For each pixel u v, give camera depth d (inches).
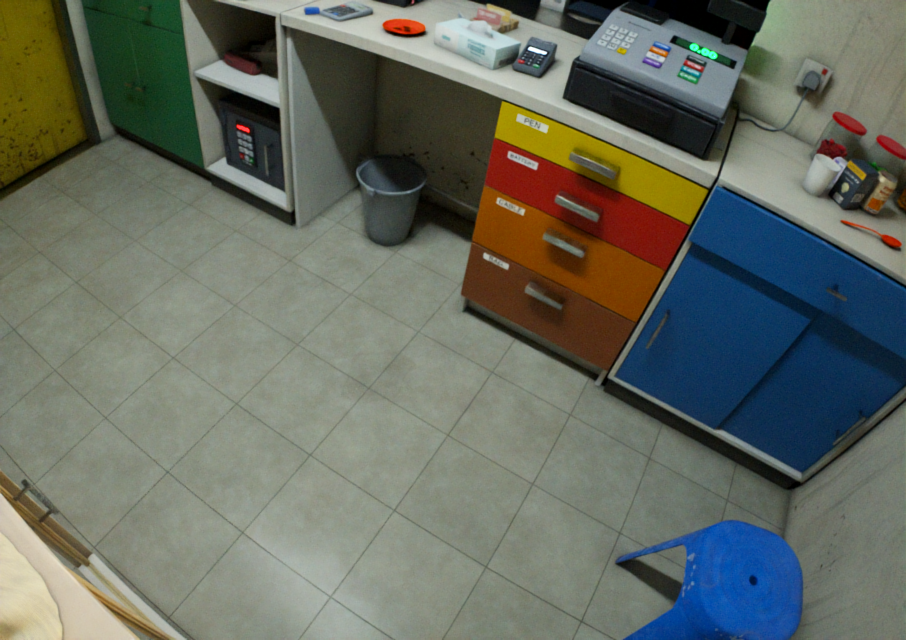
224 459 60.59
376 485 61.21
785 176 50.28
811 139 57.14
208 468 59.56
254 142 83.34
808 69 51.61
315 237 87.14
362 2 66.40
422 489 61.60
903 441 46.08
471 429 67.64
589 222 58.44
